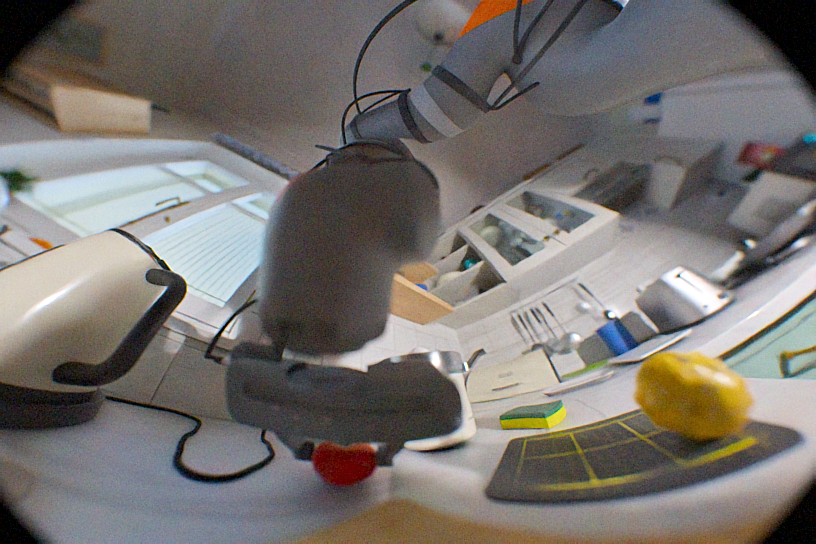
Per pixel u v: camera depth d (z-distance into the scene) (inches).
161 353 4.35
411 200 3.00
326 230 3.02
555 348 21.10
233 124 20.18
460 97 4.14
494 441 4.44
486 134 35.49
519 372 17.96
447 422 3.12
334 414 3.06
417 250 3.91
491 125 32.05
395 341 24.37
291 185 3.05
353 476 2.10
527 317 30.65
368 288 3.50
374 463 2.74
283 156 36.10
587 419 3.00
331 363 15.04
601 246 19.34
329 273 3.02
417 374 3.58
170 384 3.82
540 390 13.69
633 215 15.95
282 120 25.81
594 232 16.93
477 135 36.32
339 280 3.09
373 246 3.56
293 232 2.90
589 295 21.70
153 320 2.25
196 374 5.61
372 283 3.62
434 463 3.42
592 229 16.85
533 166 43.20
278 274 2.82
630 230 16.58
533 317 29.57
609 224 15.02
